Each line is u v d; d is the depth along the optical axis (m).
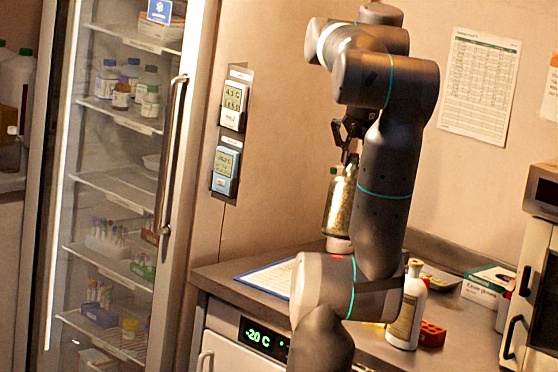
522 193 3.083
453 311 2.929
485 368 2.614
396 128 2.117
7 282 3.601
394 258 2.192
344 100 2.105
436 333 2.683
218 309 2.962
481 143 3.149
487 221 3.164
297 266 2.216
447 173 3.232
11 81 3.804
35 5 4.138
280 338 2.833
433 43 3.212
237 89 2.881
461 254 3.213
